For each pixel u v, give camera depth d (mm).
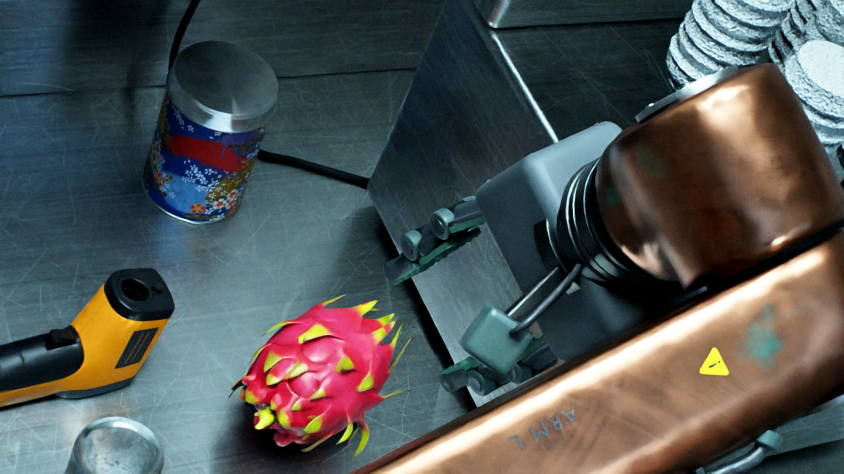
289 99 1329
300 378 1040
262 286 1184
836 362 629
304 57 1335
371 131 1335
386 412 1143
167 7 1224
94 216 1177
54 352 1032
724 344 621
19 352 1022
